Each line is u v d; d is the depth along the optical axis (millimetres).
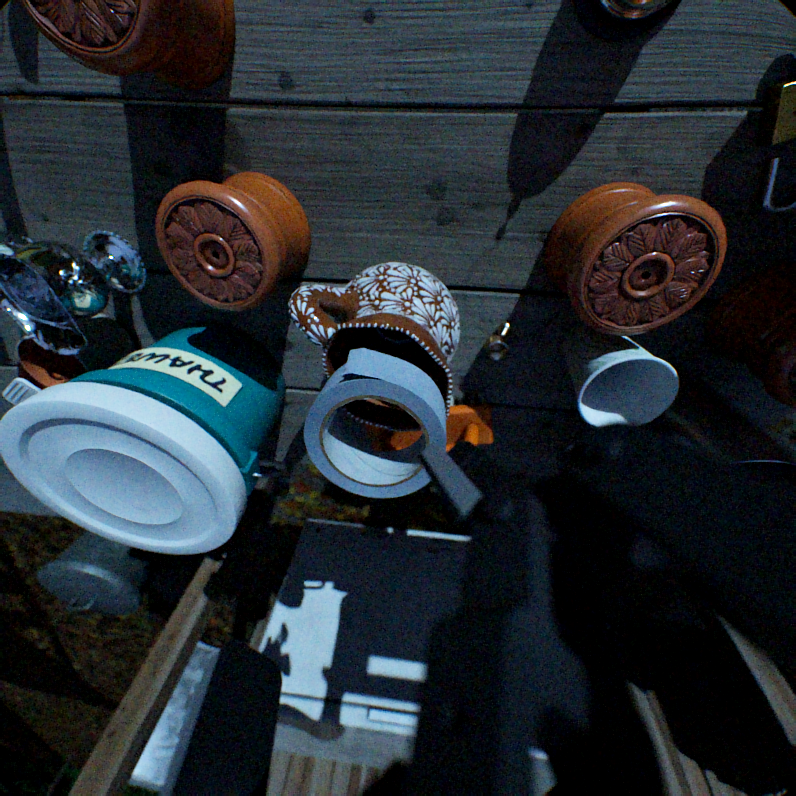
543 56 282
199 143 340
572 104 296
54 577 1559
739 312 352
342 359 328
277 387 464
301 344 455
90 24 226
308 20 285
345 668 1418
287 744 1556
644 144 306
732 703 1937
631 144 306
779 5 251
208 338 413
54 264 333
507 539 56
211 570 1323
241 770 85
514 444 511
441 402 289
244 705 96
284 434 550
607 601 61
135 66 240
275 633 1512
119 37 230
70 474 339
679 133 300
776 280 339
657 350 407
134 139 346
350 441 329
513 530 57
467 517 70
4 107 344
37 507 2257
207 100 323
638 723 50
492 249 365
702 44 270
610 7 250
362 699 1343
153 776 2707
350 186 347
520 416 481
